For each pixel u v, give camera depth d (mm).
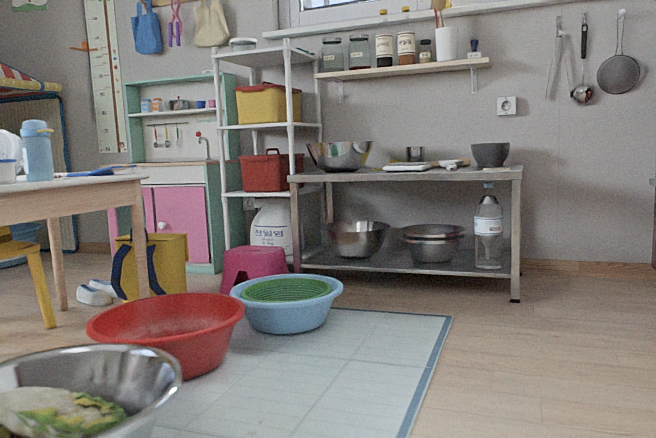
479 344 1440
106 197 1590
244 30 2490
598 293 1865
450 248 1994
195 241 2372
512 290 1789
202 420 1085
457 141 2211
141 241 1732
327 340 1507
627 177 2003
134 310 1479
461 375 1253
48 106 2956
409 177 1850
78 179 1469
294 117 2314
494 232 1837
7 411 887
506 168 1838
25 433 875
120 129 2835
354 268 1999
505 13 2073
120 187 1643
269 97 2144
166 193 2391
